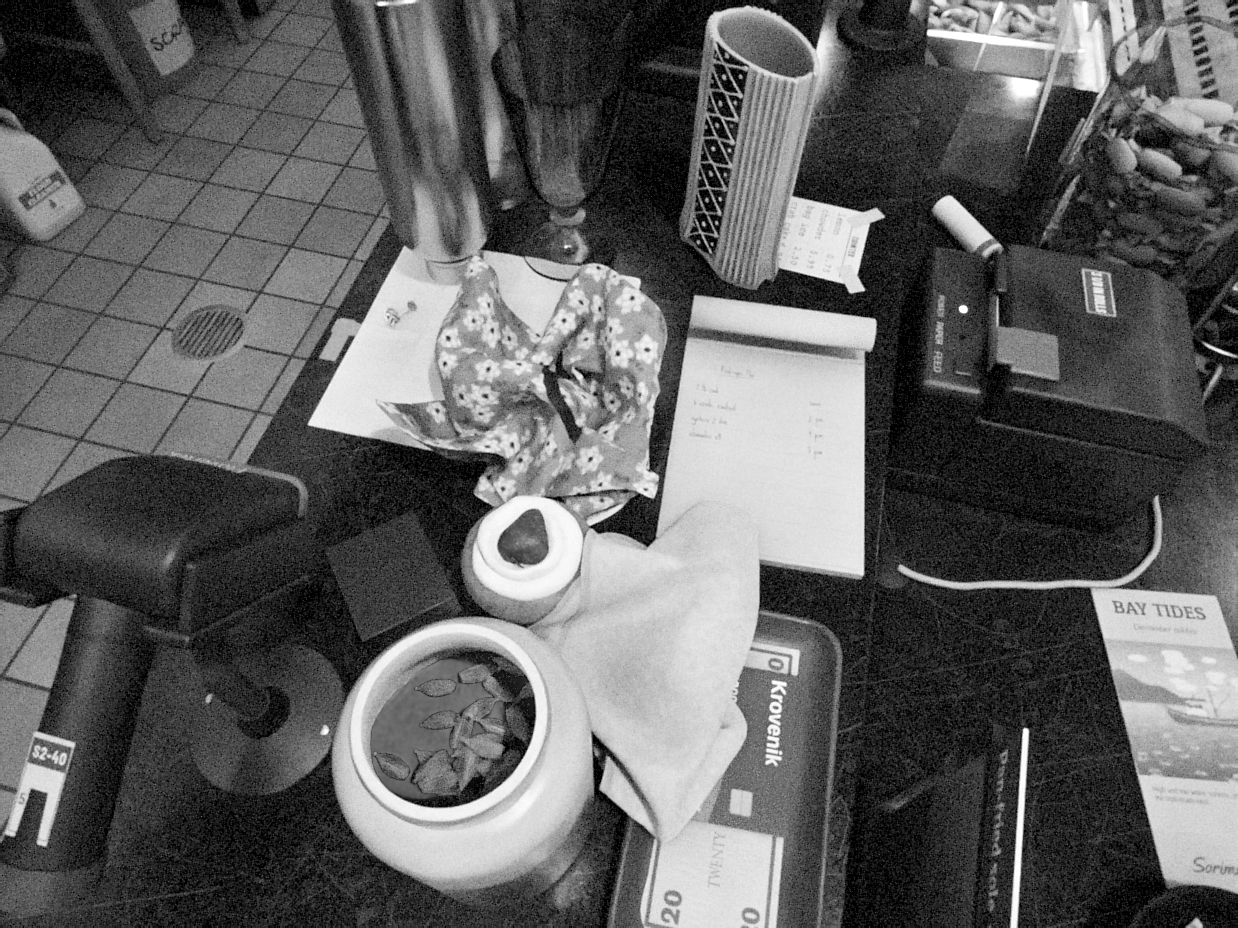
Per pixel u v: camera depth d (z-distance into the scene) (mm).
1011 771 346
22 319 1789
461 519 506
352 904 393
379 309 595
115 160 2077
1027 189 858
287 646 451
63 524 282
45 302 1817
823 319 549
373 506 509
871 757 546
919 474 630
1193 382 552
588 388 534
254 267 1887
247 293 1843
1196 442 527
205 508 297
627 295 508
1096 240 701
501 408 498
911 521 643
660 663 421
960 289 593
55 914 388
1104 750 552
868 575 491
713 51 503
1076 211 715
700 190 584
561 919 391
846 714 446
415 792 326
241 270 1881
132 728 301
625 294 509
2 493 1557
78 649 286
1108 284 581
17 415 1654
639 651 437
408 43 434
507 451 458
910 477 635
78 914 389
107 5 2002
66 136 2124
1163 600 609
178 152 2099
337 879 399
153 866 400
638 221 652
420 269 617
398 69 445
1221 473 672
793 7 674
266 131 2151
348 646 461
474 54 539
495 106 574
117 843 405
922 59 780
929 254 617
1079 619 602
